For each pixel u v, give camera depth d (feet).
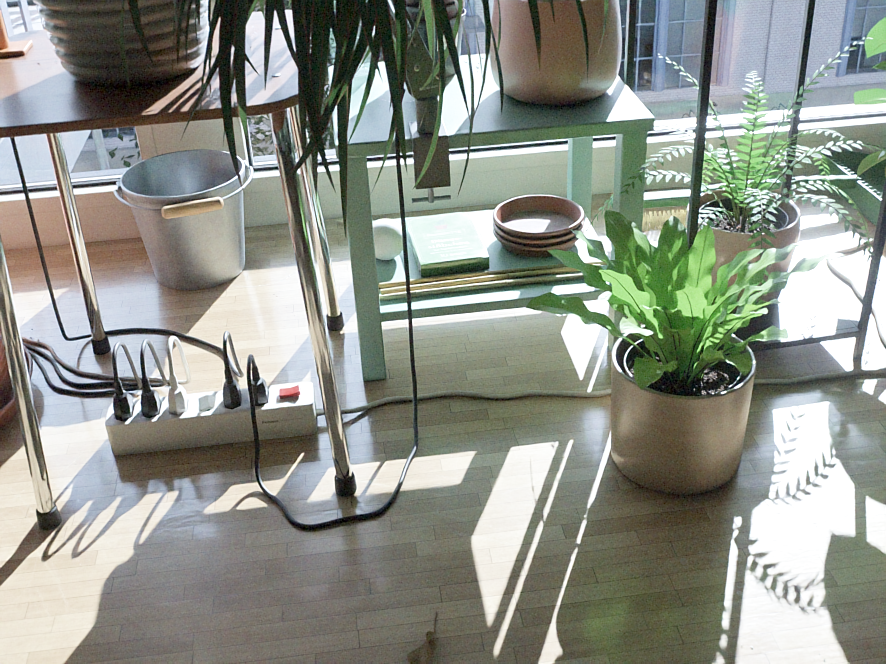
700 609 3.327
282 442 4.187
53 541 3.742
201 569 3.587
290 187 3.363
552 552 3.581
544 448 4.076
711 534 3.619
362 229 4.152
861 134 6.108
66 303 5.265
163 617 3.403
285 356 4.740
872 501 3.724
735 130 6.070
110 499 3.930
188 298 5.250
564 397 4.364
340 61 3.152
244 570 3.574
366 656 3.227
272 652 3.257
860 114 6.160
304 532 3.725
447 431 4.200
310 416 4.180
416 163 3.937
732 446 3.740
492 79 4.502
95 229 5.836
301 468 4.039
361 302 4.323
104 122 3.118
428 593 3.443
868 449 3.976
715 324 3.497
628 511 3.741
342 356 4.718
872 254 4.149
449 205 6.028
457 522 3.734
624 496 3.812
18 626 3.396
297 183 3.370
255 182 5.803
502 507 3.791
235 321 5.031
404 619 3.350
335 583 3.502
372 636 3.295
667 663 3.149
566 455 4.032
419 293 4.481
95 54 3.270
